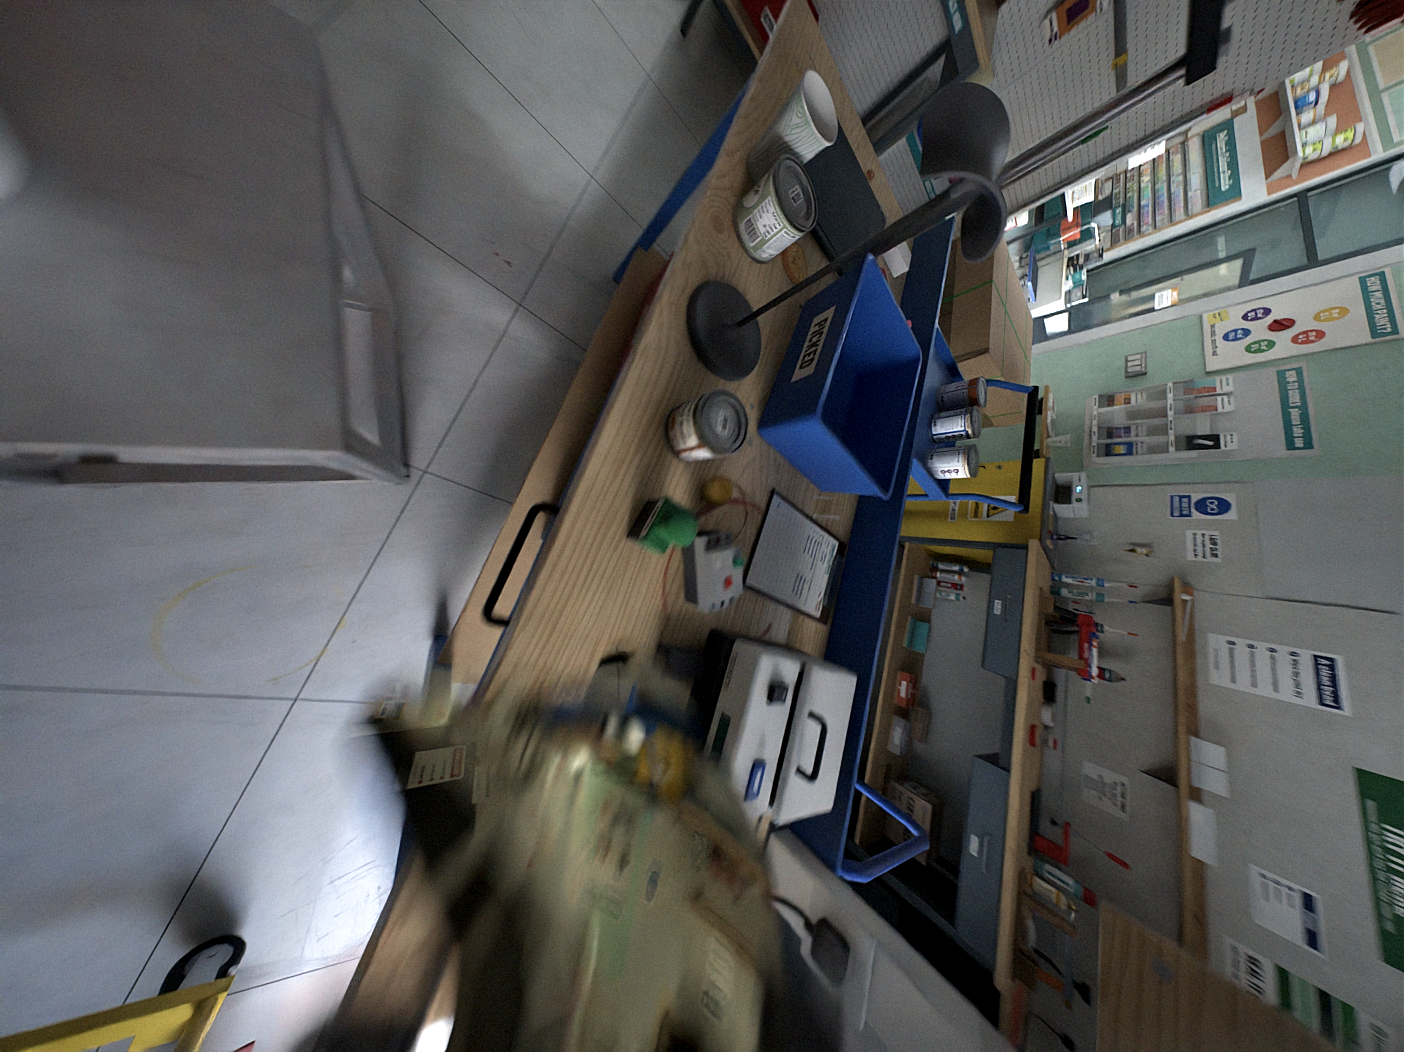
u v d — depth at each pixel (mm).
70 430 266
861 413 643
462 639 804
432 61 943
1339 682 1403
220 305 310
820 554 614
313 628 805
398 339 898
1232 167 5191
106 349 276
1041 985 1631
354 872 846
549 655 334
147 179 287
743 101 523
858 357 659
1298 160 4572
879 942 399
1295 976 1259
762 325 526
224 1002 726
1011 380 1681
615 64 1275
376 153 873
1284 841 1362
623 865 63
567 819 61
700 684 421
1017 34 1443
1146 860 1559
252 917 749
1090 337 2520
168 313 293
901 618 2213
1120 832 1635
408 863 58
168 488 685
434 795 59
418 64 924
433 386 943
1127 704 1763
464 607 807
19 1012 593
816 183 592
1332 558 1527
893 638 2139
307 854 798
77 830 625
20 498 594
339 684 831
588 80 1212
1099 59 1437
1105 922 314
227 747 729
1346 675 1399
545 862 55
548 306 1128
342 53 836
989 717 2133
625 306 1062
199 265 303
